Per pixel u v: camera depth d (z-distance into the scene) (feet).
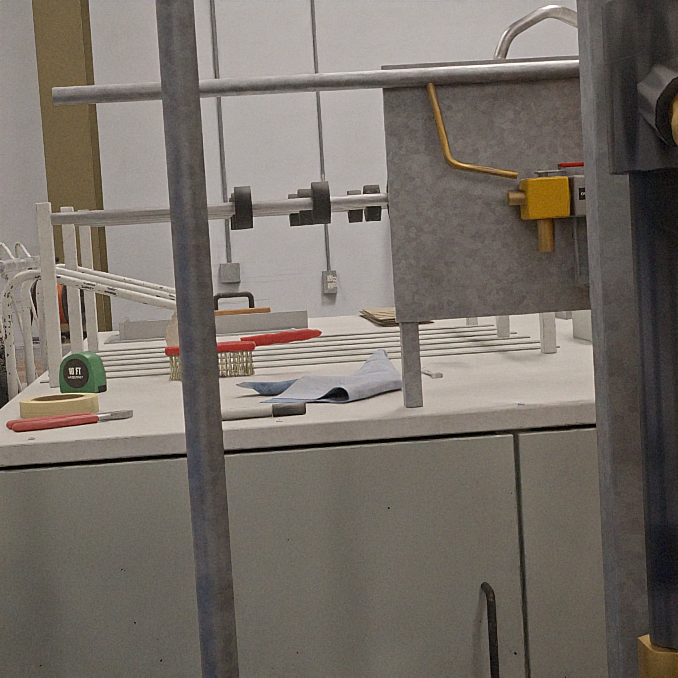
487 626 6.442
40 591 6.268
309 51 24.386
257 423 6.376
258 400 7.235
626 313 2.817
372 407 6.686
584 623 6.478
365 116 24.542
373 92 24.524
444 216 6.504
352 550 6.367
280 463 6.313
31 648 6.283
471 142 6.490
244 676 6.369
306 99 24.440
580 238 6.562
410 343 6.567
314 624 6.377
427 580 6.405
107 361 10.096
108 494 6.261
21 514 6.237
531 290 6.561
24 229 24.214
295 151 24.488
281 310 24.665
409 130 6.463
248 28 24.275
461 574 6.415
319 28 24.371
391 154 6.465
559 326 10.742
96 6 24.045
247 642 6.359
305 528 6.343
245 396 7.445
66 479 6.242
